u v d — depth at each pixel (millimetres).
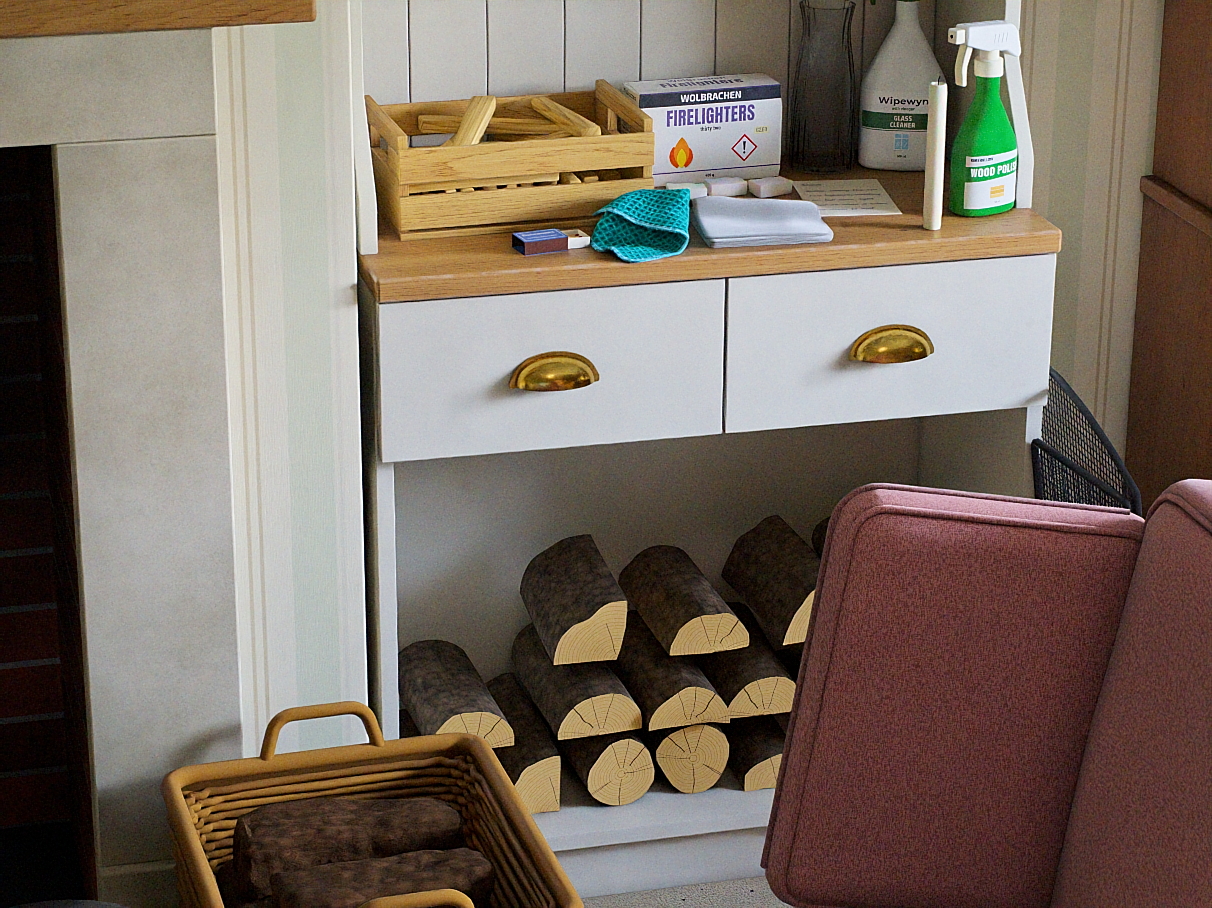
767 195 3607
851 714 2346
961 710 2359
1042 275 3510
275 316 3298
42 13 2905
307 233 3274
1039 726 2371
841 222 3512
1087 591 2337
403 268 3338
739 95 3639
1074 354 4021
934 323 3497
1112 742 2311
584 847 3645
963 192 3522
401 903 2981
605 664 3763
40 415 3676
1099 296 4000
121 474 3268
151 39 3112
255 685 3445
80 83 3109
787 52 3735
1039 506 2334
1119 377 4050
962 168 3514
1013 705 2364
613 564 3912
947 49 3741
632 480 3877
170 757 3400
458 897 2999
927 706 2352
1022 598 2333
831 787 2366
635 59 3688
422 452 3391
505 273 3333
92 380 3223
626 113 3537
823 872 2395
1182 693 2228
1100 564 2332
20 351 3641
